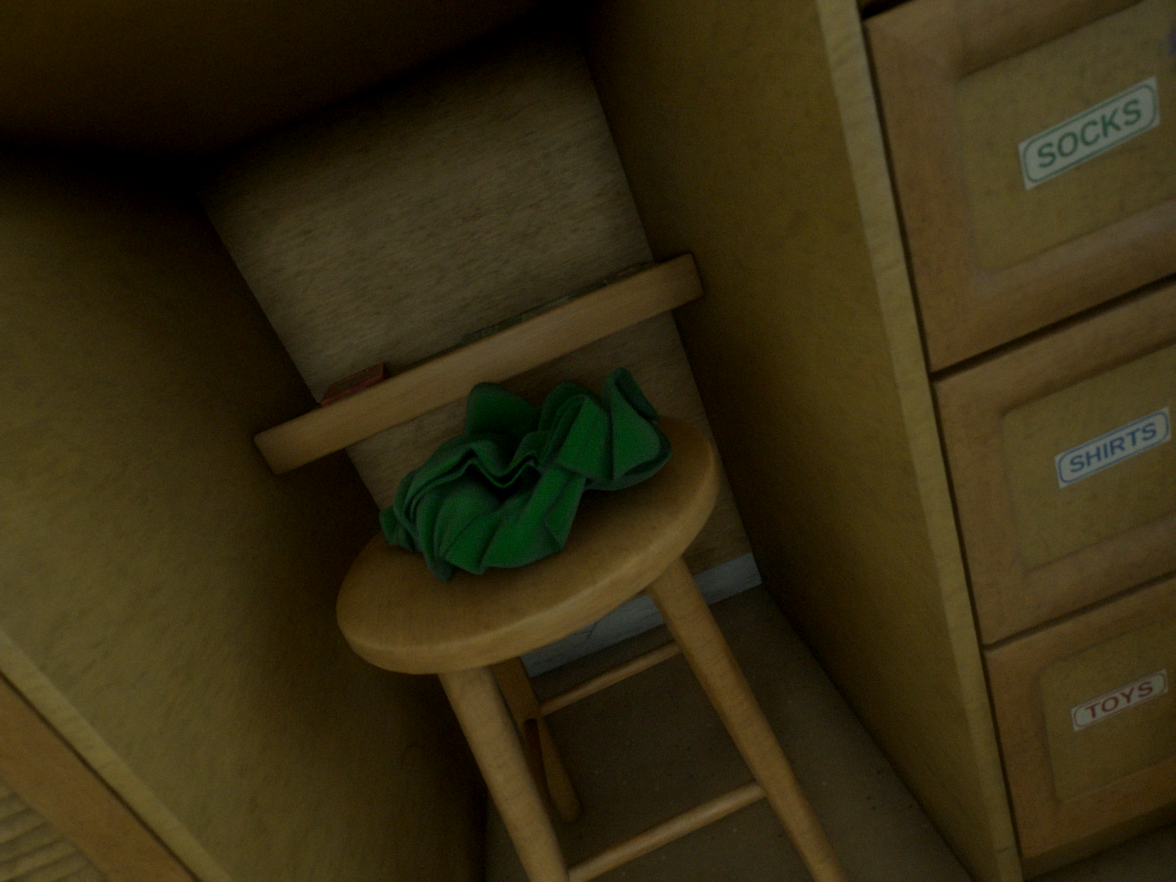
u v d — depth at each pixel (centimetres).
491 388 48.6
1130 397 32.4
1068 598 35.5
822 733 66.2
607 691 83.3
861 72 25.0
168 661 37.2
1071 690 39.1
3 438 32.7
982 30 24.9
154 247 53.6
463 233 69.2
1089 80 26.8
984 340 29.5
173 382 48.6
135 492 40.1
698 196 47.3
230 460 51.8
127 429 41.7
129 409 42.7
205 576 43.3
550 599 33.2
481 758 41.0
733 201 40.7
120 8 31.1
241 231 66.6
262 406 60.6
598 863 45.4
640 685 82.0
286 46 43.9
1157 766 42.2
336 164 65.5
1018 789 40.5
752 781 46.3
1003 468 32.4
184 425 47.8
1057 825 42.2
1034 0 24.8
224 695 40.5
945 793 47.7
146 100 43.0
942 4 24.5
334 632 56.7
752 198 37.5
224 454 51.3
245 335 63.1
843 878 48.5
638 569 33.9
